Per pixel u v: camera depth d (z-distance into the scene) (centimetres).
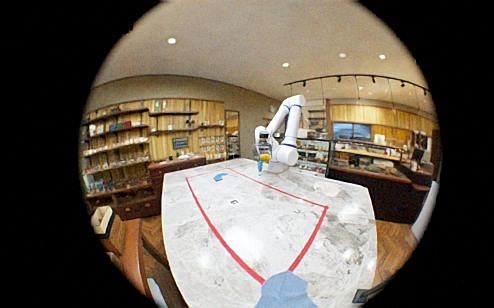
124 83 49.2
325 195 66.2
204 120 191.9
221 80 194.4
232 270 21.7
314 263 22.1
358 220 35.4
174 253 21.4
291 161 98.2
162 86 114.5
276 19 48.4
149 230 70.4
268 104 327.6
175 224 37.3
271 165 119.8
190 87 155.8
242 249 31.6
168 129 137.3
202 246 29.8
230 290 13.5
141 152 108.2
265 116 325.0
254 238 37.7
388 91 93.4
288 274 19.1
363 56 57.8
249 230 42.3
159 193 105.7
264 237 38.2
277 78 196.3
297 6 25.3
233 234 39.3
